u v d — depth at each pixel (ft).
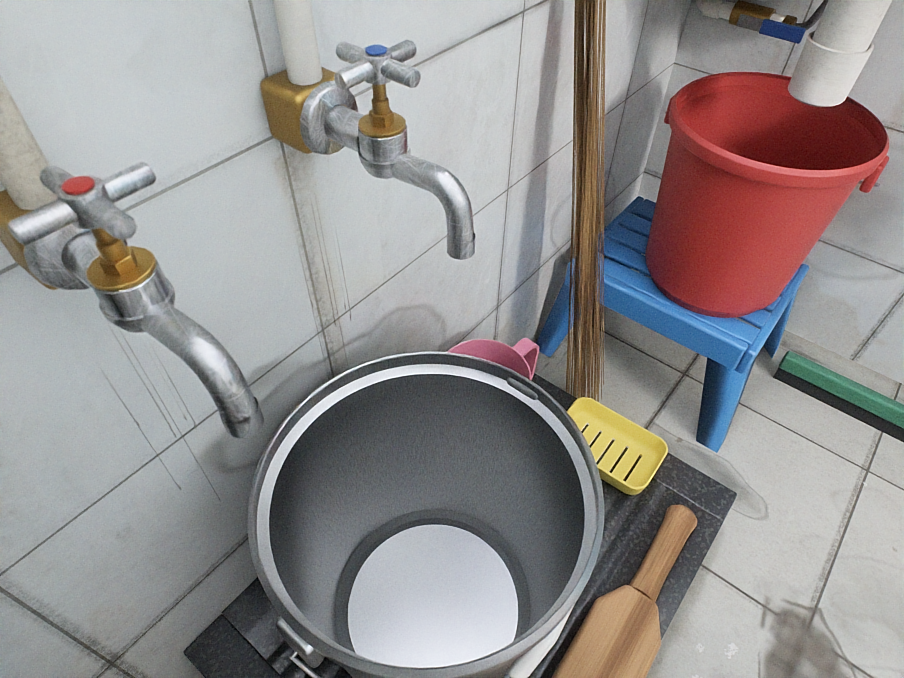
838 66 2.065
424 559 2.291
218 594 2.106
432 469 2.186
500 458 2.016
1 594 1.370
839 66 2.064
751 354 2.697
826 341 3.566
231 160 1.306
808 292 3.460
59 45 0.954
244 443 1.815
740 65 2.998
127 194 0.831
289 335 1.742
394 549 2.315
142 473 1.539
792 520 2.852
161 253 1.278
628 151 3.289
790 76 2.888
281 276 1.600
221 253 1.404
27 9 0.900
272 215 1.473
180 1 1.067
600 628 2.038
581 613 2.183
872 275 3.182
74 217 0.788
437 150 1.886
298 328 1.759
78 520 1.446
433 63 1.677
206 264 1.385
